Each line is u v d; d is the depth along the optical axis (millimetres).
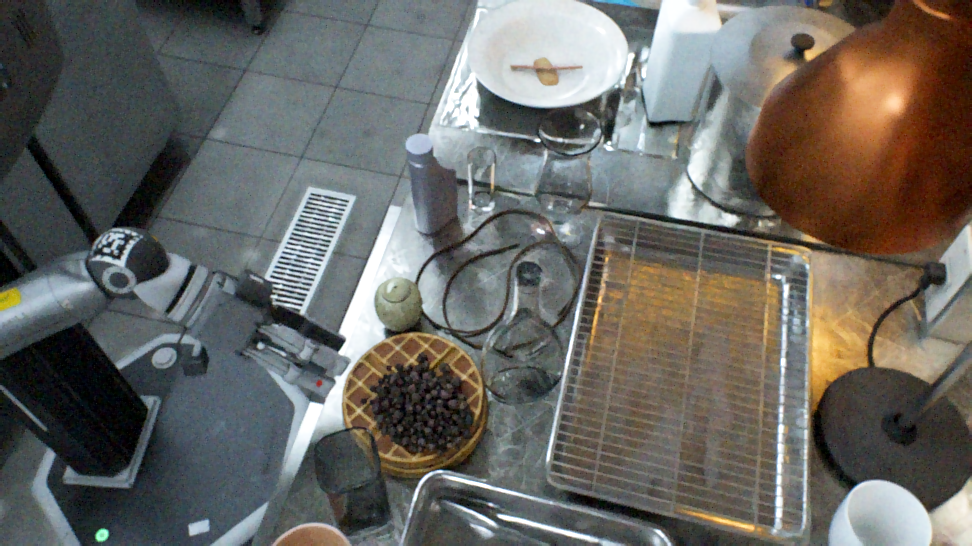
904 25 546
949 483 946
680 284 1126
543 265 1148
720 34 1100
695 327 1086
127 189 2106
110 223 2064
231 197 2272
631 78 1351
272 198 2269
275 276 2121
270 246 2173
